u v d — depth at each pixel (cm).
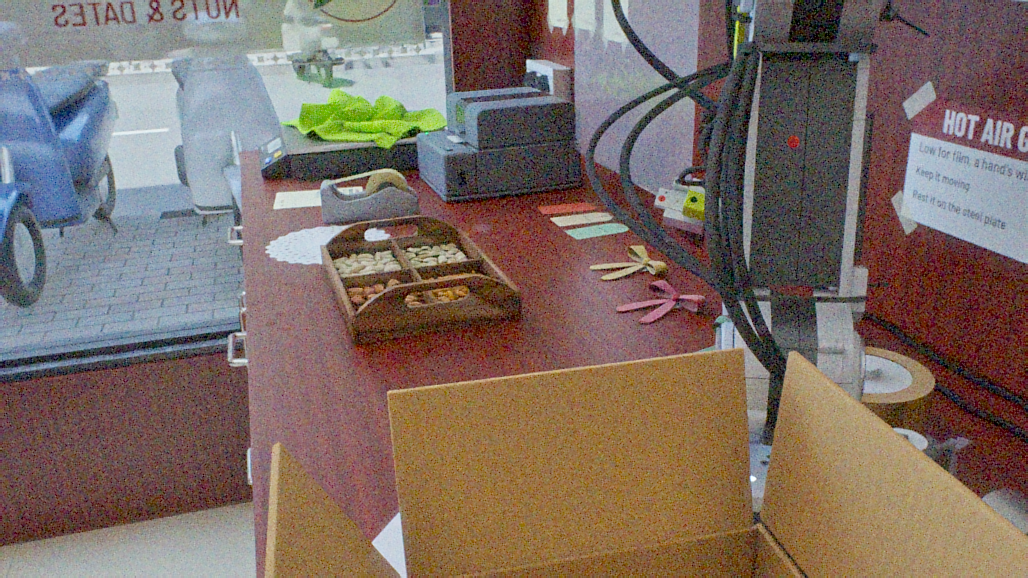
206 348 206.6
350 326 94.3
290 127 180.2
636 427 41.5
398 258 114.0
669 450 42.0
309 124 174.0
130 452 209.1
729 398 42.3
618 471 41.6
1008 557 27.7
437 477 39.9
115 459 208.7
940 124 83.4
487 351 91.6
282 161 165.1
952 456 69.9
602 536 41.8
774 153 50.4
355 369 88.7
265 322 101.0
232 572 197.0
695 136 130.4
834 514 37.0
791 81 49.6
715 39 121.2
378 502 67.1
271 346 94.7
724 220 49.3
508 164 145.8
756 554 43.6
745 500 43.0
